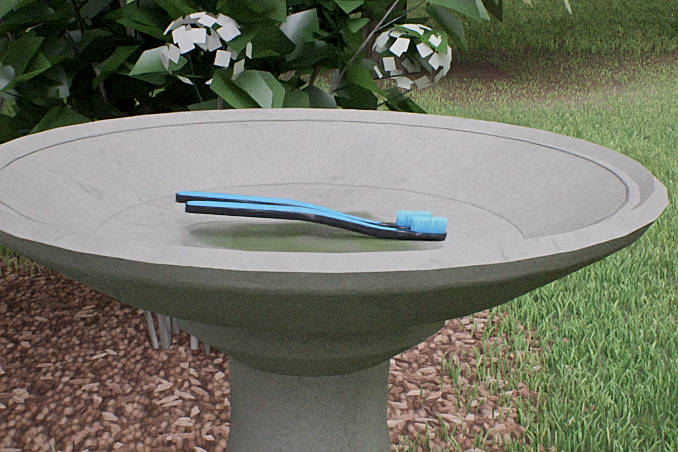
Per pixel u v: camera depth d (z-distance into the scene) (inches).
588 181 35.07
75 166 36.70
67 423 77.80
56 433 76.30
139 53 81.29
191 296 26.18
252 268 24.66
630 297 105.25
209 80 75.31
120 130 39.66
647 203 29.85
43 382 84.20
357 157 40.85
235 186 39.51
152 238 34.22
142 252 25.29
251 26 73.29
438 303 26.97
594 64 263.60
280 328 28.16
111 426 76.92
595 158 36.55
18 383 84.13
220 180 39.48
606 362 87.60
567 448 74.38
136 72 74.29
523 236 34.00
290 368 32.24
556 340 92.00
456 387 84.61
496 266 25.58
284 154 40.94
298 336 30.92
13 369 86.63
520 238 33.93
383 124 41.88
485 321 98.46
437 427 78.22
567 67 259.16
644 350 92.12
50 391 82.85
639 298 103.19
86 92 87.42
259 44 81.23
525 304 99.88
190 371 86.52
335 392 33.23
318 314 26.78
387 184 39.73
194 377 85.78
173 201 37.68
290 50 83.66
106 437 75.86
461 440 76.36
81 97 86.50
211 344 32.00
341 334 31.00
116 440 75.46
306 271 24.62
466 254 25.42
